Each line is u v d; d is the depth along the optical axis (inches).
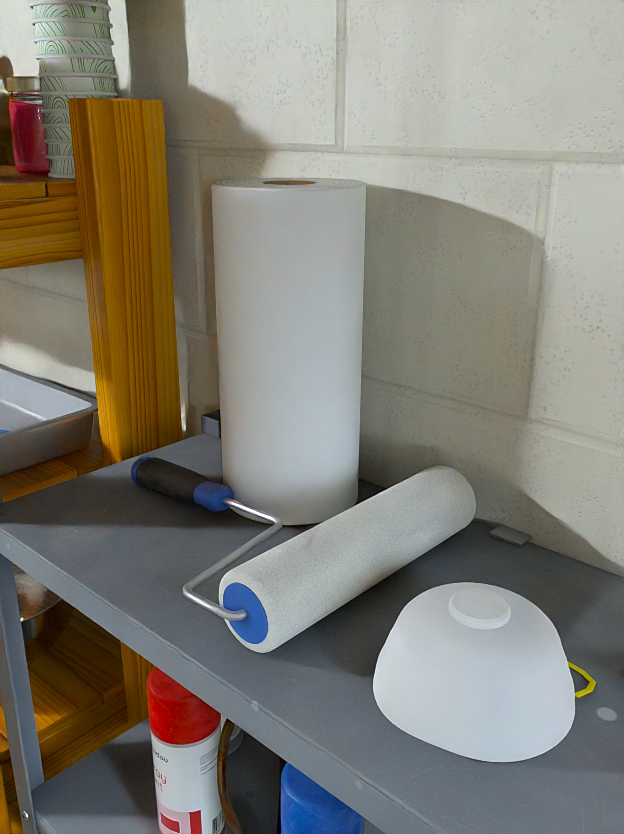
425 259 26.36
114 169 31.16
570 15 21.20
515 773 16.81
